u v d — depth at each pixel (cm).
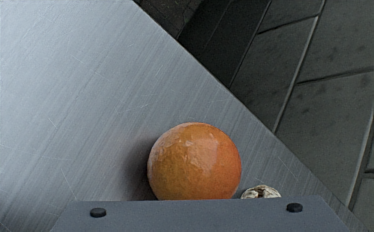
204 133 27.2
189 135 27.0
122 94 30.0
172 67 32.8
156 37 32.2
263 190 34.2
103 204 17.0
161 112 31.8
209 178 26.2
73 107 27.8
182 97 33.1
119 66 30.1
